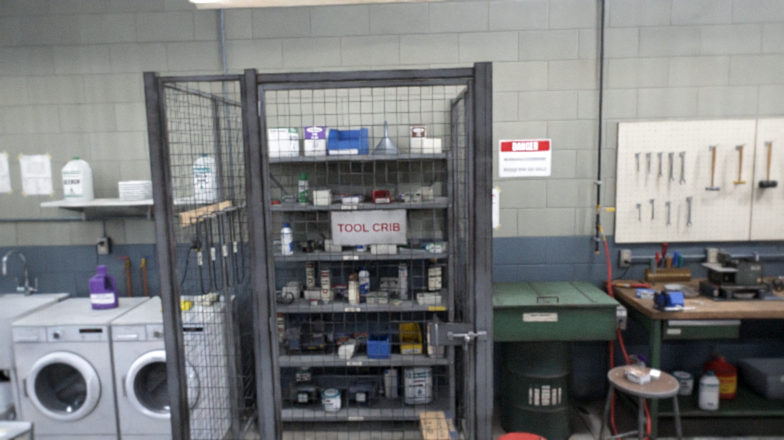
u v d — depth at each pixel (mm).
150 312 3355
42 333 3198
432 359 3368
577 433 3369
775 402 3327
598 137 3555
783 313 2944
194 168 3451
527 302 3122
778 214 3603
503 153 3631
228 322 3035
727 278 3203
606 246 3478
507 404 3355
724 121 3537
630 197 3619
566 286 3462
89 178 3567
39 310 3529
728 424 3433
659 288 3451
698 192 3601
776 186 3514
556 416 3221
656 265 3497
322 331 3513
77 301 3658
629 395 3477
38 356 3221
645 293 3215
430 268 3606
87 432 3273
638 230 3645
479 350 2259
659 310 2979
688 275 3598
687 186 3598
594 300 3116
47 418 3270
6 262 3592
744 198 3596
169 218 2242
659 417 3543
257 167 2191
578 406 3713
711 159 3571
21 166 3749
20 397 3258
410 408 3505
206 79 2165
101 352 3205
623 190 3615
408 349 3452
